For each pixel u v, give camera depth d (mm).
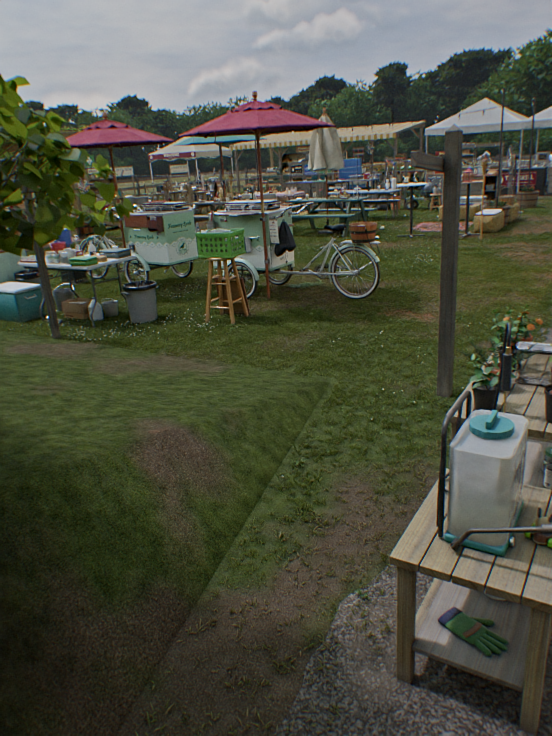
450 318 4171
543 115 18285
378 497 3118
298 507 3095
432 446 3652
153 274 9831
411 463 3465
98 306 7159
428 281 8098
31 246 1798
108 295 8517
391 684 2046
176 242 8549
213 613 2425
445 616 2073
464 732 1862
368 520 2965
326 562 2682
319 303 7306
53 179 1788
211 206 15481
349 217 12476
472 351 5241
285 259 7856
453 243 4019
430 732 1870
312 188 18687
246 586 2565
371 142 23882
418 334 5845
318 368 5104
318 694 2027
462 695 1988
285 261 7862
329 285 8257
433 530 1992
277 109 6699
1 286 7518
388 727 1895
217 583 2595
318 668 2122
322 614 2374
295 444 3793
